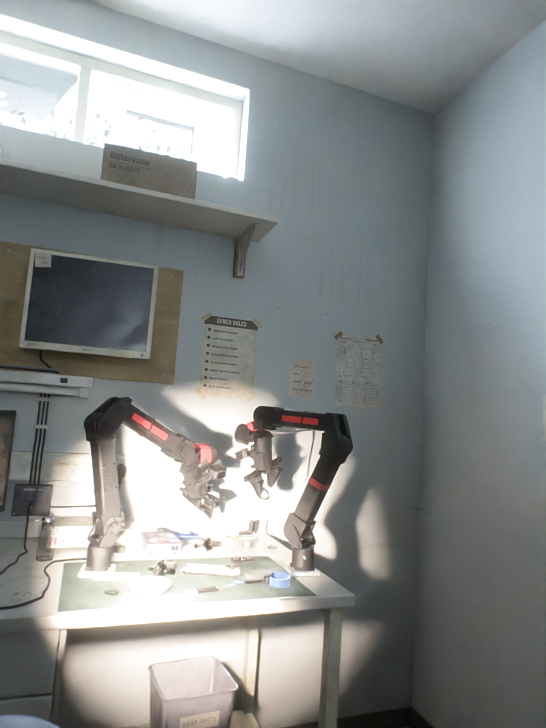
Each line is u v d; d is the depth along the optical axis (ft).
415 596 7.102
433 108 7.706
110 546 4.271
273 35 6.455
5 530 5.284
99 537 4.444
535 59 6.018
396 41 6.419
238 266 6.442
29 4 5.864
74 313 5.276
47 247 5.742
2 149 5.121
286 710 6.330
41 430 5.554
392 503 7.080
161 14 6.234
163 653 5.865
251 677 5.934
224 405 6.333
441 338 7.135
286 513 6.518
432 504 6.966
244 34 6.470
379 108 7.488
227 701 4.734
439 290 7.282
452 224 7.155
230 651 6.138
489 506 6.006
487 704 5.744
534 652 5.242
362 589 6.820
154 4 6.088
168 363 6.068
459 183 7.099
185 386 6.179
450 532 6.581
